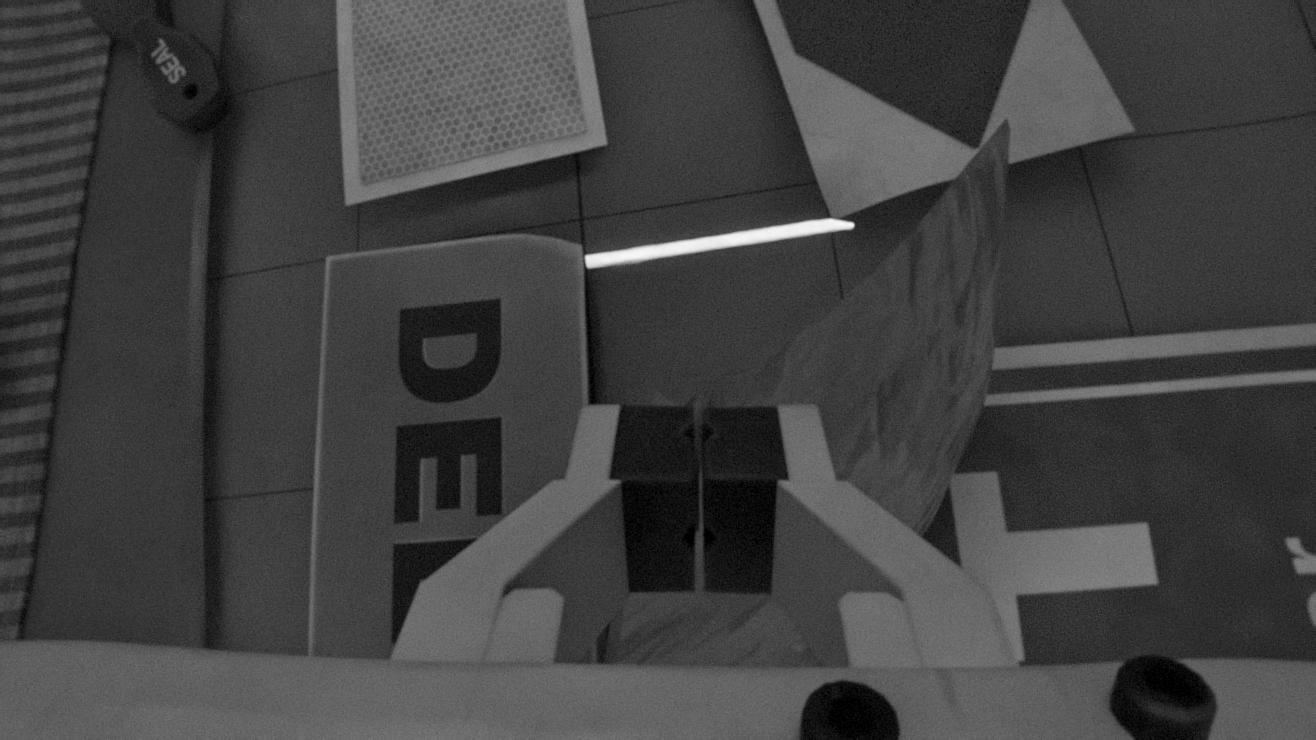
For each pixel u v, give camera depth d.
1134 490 0.253
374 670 0.056
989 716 0.050
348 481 0.291
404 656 0.065
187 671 0.055
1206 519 0.246
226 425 0.329
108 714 0.051
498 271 0.303
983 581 0.252
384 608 0.277
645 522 0.090
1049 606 0.247
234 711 0.052
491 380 0.292
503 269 0.303
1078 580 0.248
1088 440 0.260
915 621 0.067
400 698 0.053
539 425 0.285
